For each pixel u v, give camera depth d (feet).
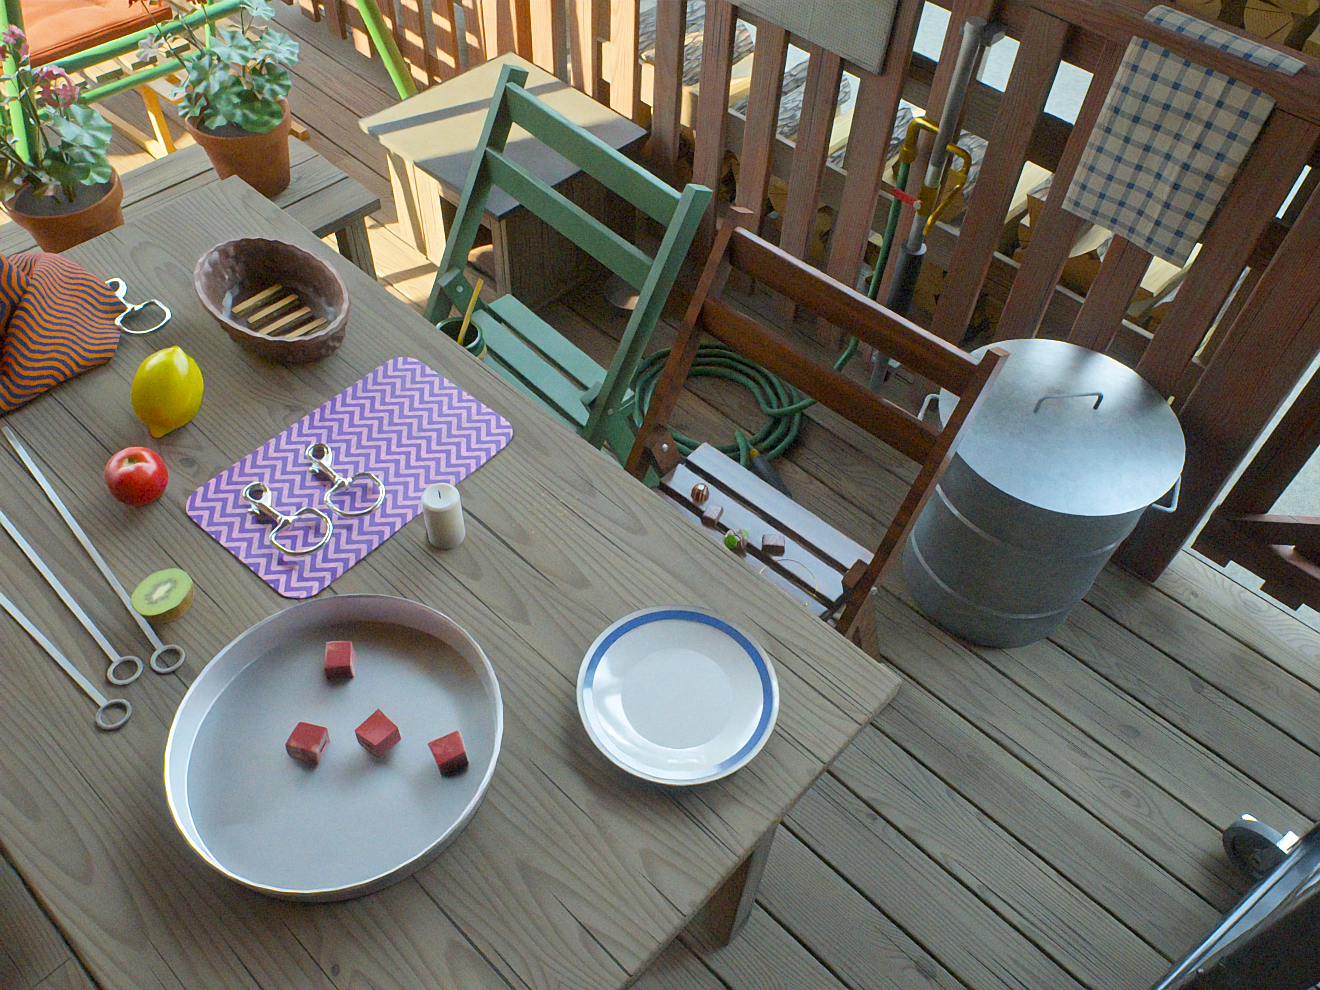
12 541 3.868
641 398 7.826
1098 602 6.868
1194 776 6.146
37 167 5.516
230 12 7.166
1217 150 5.254
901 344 4.532
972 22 5.632
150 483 3.879
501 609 3.773
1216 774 6.160
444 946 3.063
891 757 6.131
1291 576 6.392
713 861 3.246
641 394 7.816
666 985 5.318
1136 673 6.552
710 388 7.921
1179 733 6.312
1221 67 5.055
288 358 4.389
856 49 6.351
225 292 4.656
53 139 9.465
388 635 3.677
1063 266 6.262
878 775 6.058
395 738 3.399
